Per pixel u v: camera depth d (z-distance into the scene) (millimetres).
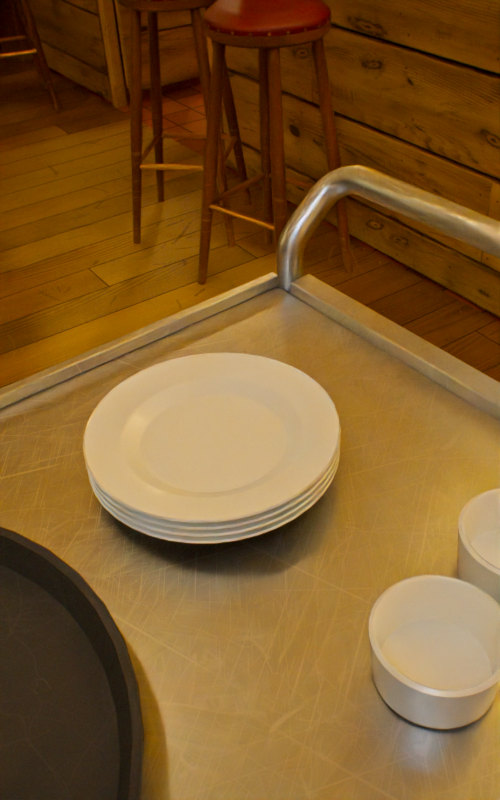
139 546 499
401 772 383
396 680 384
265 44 1855
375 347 658
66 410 607
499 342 2114
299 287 714
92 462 510
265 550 493
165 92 3786
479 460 549
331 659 432
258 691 419
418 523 507
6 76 4073
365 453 559
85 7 3508
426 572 476
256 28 1837
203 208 2243
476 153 2020
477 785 377
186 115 3541
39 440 581
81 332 2216
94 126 3471
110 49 3479
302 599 464
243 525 480
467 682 413
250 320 695
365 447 564
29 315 2293
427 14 1975
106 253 2568
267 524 479
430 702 380
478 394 588
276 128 1970
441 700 377
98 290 2389
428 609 439
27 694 418
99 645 433
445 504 519
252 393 573
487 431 573
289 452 522
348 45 2247
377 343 658
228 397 574
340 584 471
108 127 3456
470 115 1989
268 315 701
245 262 2493
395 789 377
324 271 2434
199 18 2214
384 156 2304
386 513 514
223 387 578
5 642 443
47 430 589
